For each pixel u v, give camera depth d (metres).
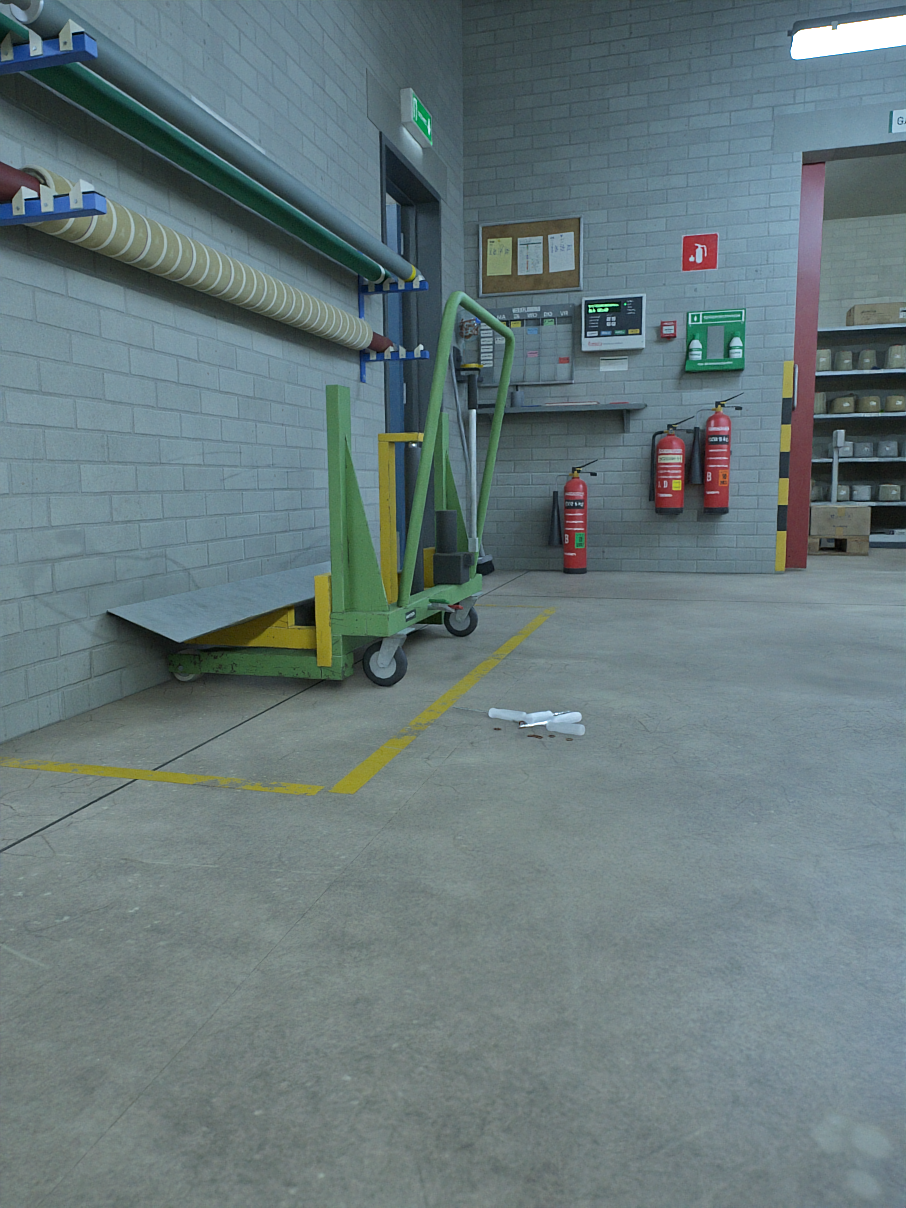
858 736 1.863
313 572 3.211
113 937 1.065
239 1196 0.675
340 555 2.241
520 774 1.643
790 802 1.486
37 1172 0.701
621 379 5.164
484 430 5.430
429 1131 0.741
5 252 1.843
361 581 2.274
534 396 5.317
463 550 3.150
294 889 1.186
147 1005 0.925
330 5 3.369
